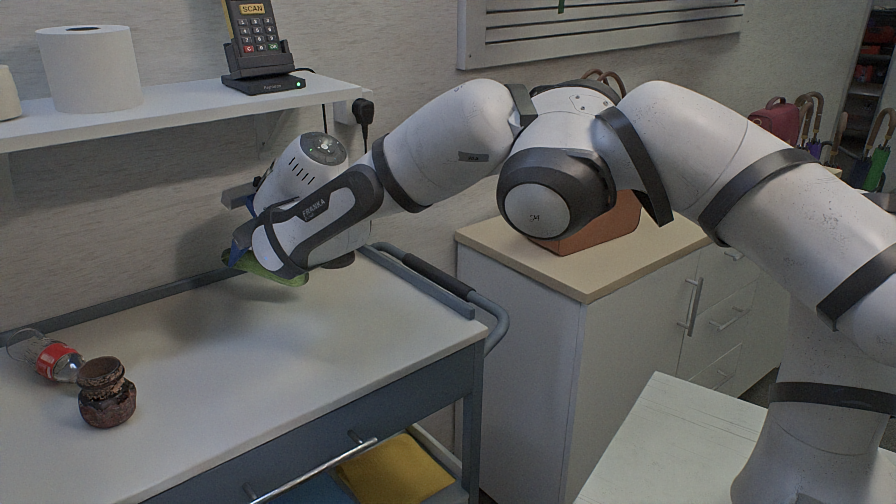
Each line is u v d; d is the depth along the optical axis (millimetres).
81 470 755
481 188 1633
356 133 1332
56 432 814
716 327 1830
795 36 2490
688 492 797
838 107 3034
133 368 939
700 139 577
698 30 1978
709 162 578
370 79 1310
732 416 927
